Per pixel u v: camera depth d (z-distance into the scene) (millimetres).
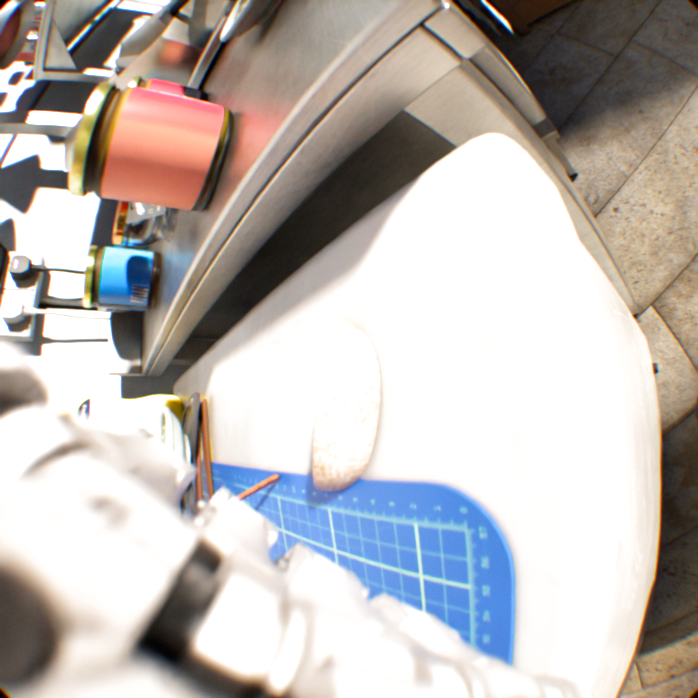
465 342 96
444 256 103
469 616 82
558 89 717
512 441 83
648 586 228
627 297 461
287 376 177
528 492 77
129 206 243
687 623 338
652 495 213
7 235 402
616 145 616
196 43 271
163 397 384
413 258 113
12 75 359
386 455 119
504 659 68
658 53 406
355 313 136
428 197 107
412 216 113
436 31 73
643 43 429
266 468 196
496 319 88
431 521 98
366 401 118
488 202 90
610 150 633
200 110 149
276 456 186
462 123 134
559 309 76
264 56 145
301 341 167
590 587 60
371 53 82
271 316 195
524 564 74
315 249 319
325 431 115
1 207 391
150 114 131
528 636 67
